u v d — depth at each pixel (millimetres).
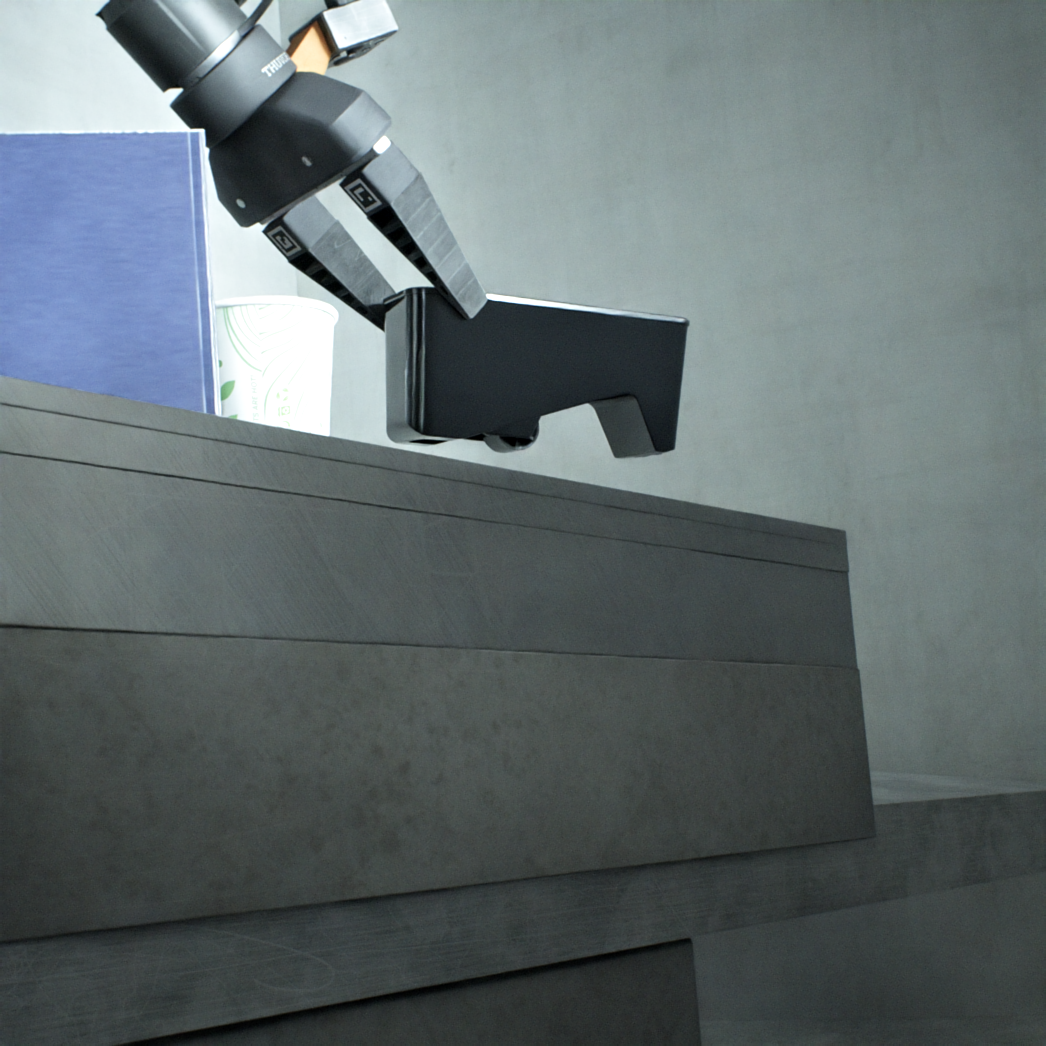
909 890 1170
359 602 757
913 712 1703
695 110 1855
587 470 1887
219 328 984
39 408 634
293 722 715
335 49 1105
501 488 849
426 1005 789
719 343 1825
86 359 926
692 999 962
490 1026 823
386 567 774
